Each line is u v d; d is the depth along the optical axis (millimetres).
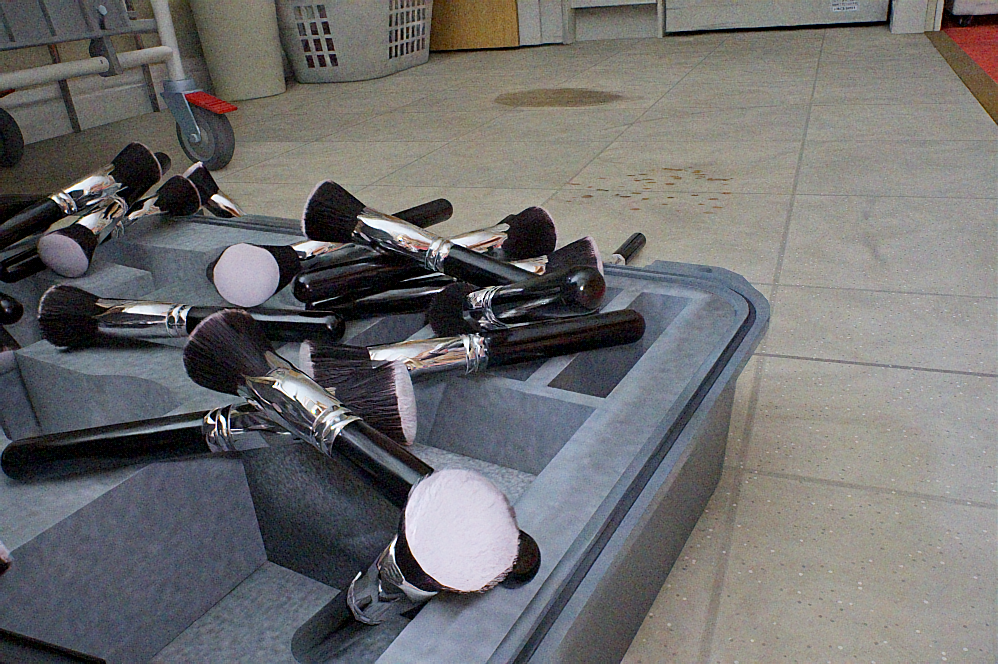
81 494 268
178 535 298
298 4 1915
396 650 195
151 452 271
